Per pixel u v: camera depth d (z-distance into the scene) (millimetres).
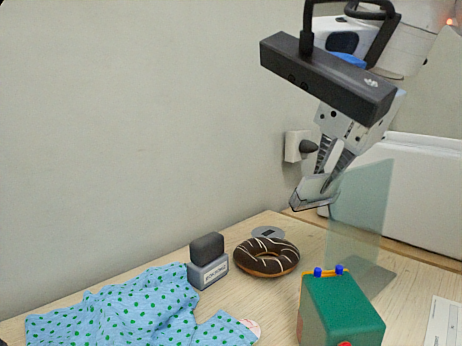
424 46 238
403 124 1396
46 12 289
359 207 639
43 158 327
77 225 377
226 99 543
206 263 402
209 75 500
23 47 281
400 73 254
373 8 234
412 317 349
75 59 331
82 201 376
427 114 1305
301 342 301
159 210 479
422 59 251
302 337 297
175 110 463
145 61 404
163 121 450
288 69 227
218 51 504
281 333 331
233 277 441
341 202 669
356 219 651
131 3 366
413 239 567
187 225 534
